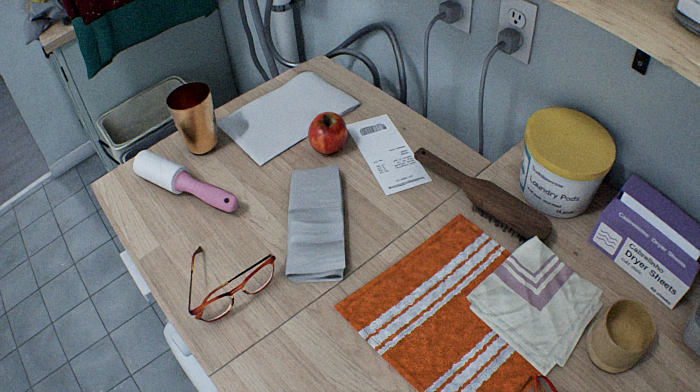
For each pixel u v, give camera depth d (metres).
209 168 0.835
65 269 1.829
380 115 0.893
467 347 0.591
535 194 0.708
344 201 0.766
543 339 0.580
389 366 0.588
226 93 1.907
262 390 0.577
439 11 0.818
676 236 0.586
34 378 1.503
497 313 0.612
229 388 0.580
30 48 1.743
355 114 0.899
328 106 0.905
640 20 0.361
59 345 1.598
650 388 0.516
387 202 0.758
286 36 1.262
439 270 0.669
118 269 1.817
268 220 0.751
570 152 0.652
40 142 2.037
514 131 0.885
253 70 1.702
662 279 0.581
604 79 0.654
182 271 0.700
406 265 0.678
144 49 1.545
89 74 1.335
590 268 0.650
